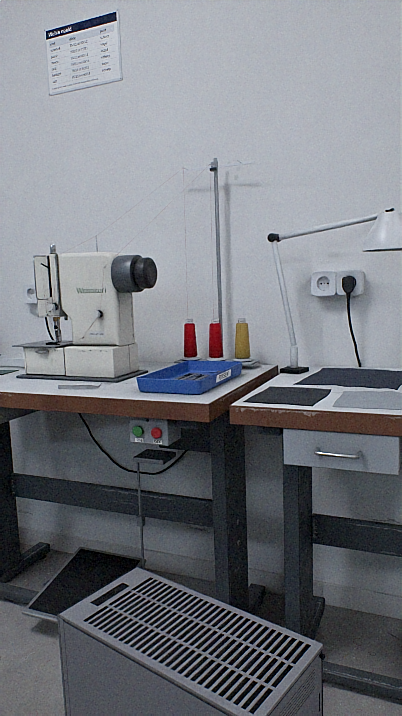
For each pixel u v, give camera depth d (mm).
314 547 1681
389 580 1601
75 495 1759
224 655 866
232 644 905
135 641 910
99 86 1760
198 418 1139
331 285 1507
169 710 834
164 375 1398
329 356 1581
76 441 1997
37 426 2062
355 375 1384
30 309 1999
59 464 2045
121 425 1908
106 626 952
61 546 2081
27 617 1669
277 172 1568
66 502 1778
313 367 1549
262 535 1747
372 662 1417
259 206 1603
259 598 1657
